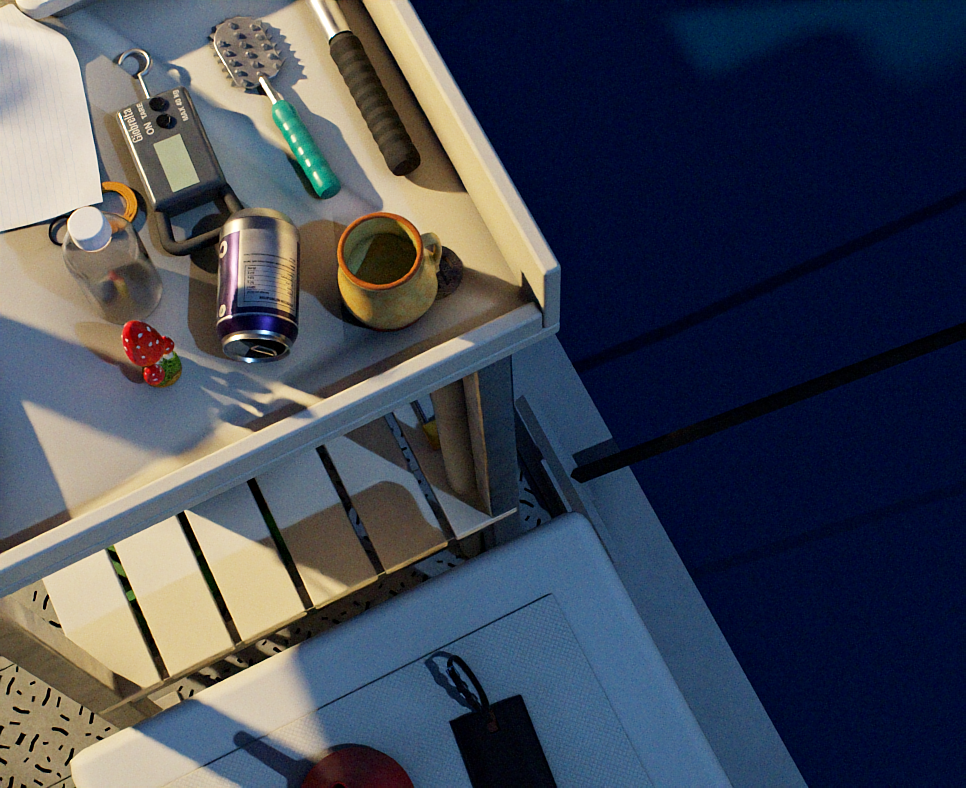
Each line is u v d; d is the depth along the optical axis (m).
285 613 1.869
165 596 1.883
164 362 1.339
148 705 1.996
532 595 1.557
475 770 1.497
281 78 1.439
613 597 1.553
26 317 1.373
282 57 1.436
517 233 1.264
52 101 1.440
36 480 1.324
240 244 1.313
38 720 2.144
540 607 1.549
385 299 1.293
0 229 1.400
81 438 1.334
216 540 1.903
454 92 1.300
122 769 1.520
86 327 1.367
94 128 1.431
